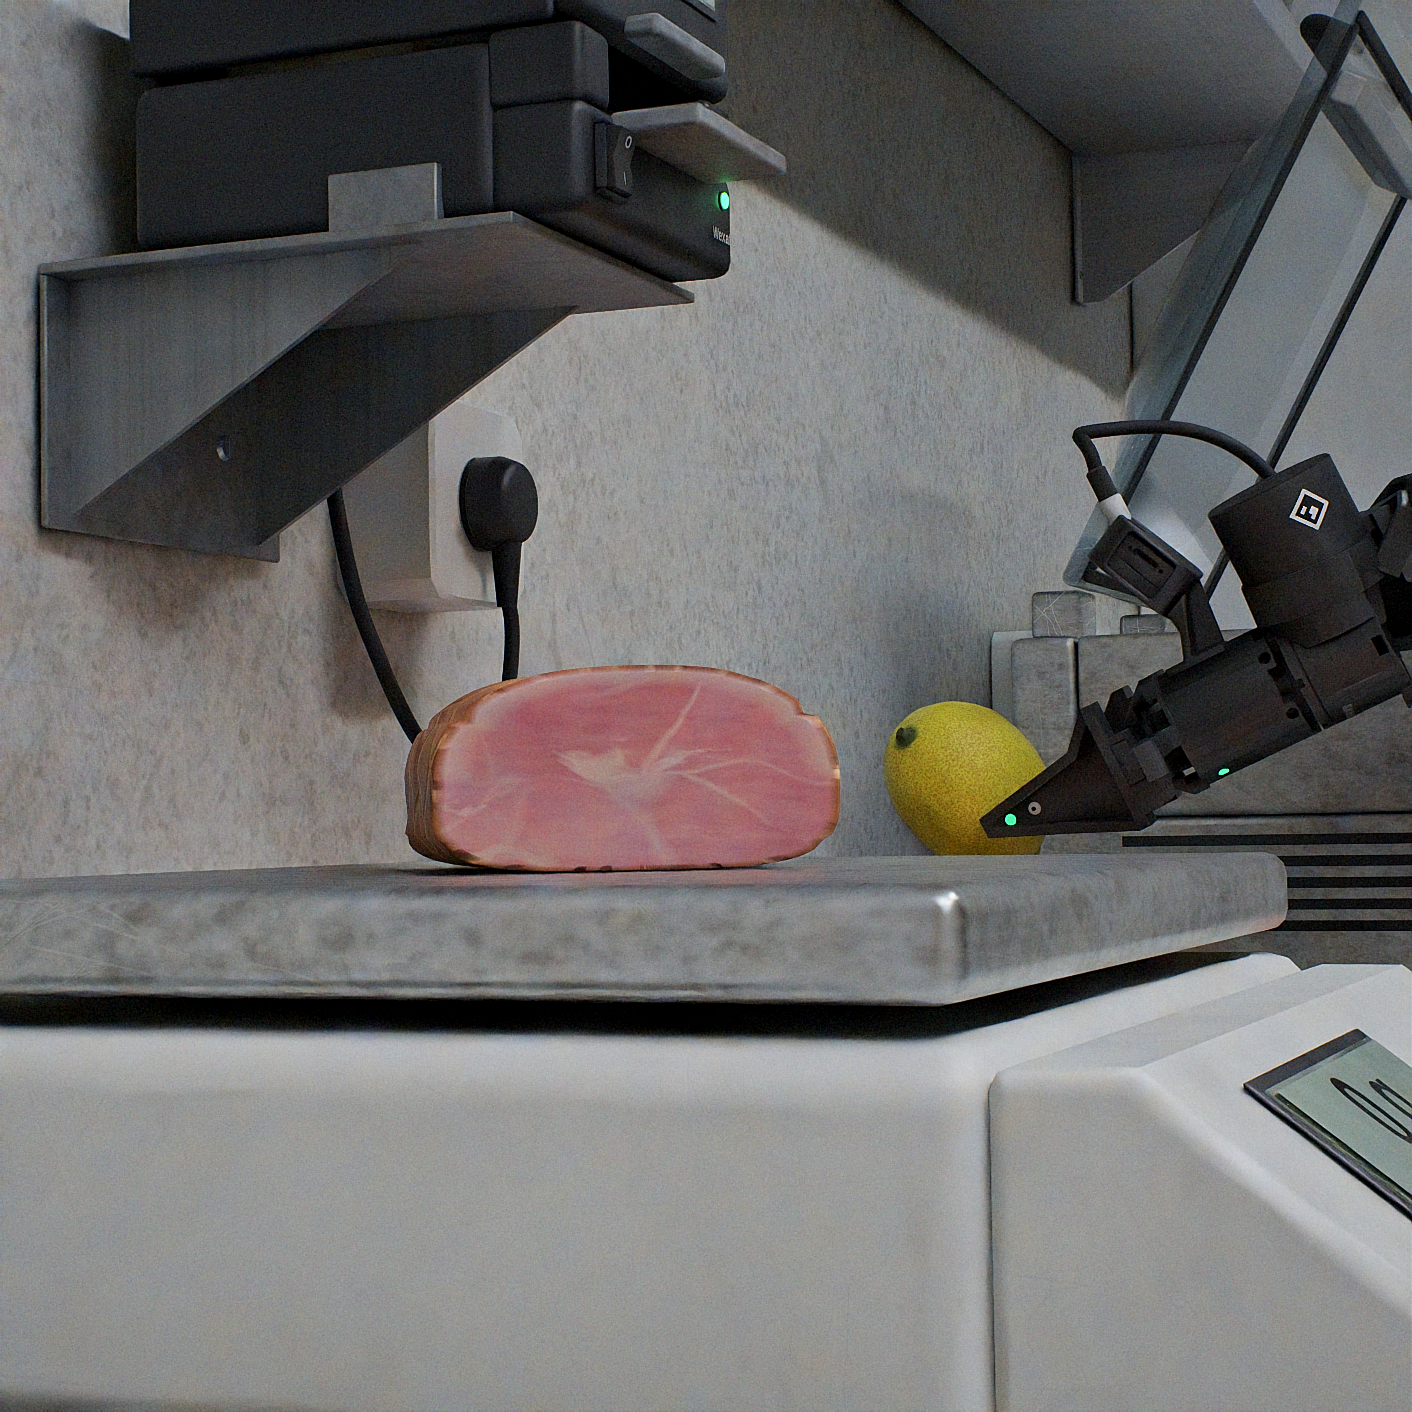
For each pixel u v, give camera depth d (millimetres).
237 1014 475
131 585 974
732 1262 396
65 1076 442
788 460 1606
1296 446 2367
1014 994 494
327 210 890
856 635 1709
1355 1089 446
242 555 1029
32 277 926
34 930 449
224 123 906
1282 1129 399
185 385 913
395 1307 417
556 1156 408
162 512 980
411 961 422
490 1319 411
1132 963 588
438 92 876
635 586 1391
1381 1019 537
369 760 1130
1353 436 2348
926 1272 385
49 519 917
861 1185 389
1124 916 480
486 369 1005
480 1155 412
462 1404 412
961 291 1946
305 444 1033
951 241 1927
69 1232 440
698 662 1466
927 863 554
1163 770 1205
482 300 979
